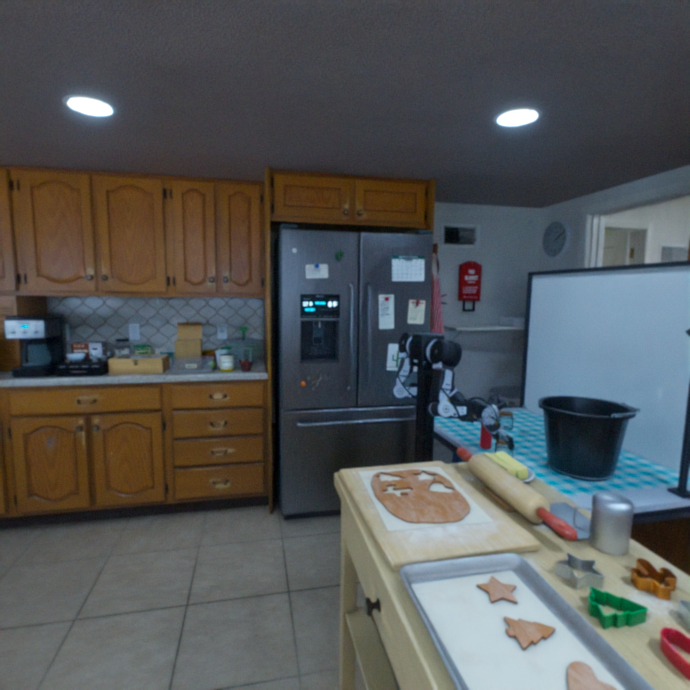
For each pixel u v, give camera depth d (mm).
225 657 1657
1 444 2401
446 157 2290
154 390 2525
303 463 2565
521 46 1266
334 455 2600
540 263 3601
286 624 1826
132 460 2550
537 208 3579
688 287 1667
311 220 2623
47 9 1124
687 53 1292
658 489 1552
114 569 2174
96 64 1393
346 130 1929
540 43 1250
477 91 1547
